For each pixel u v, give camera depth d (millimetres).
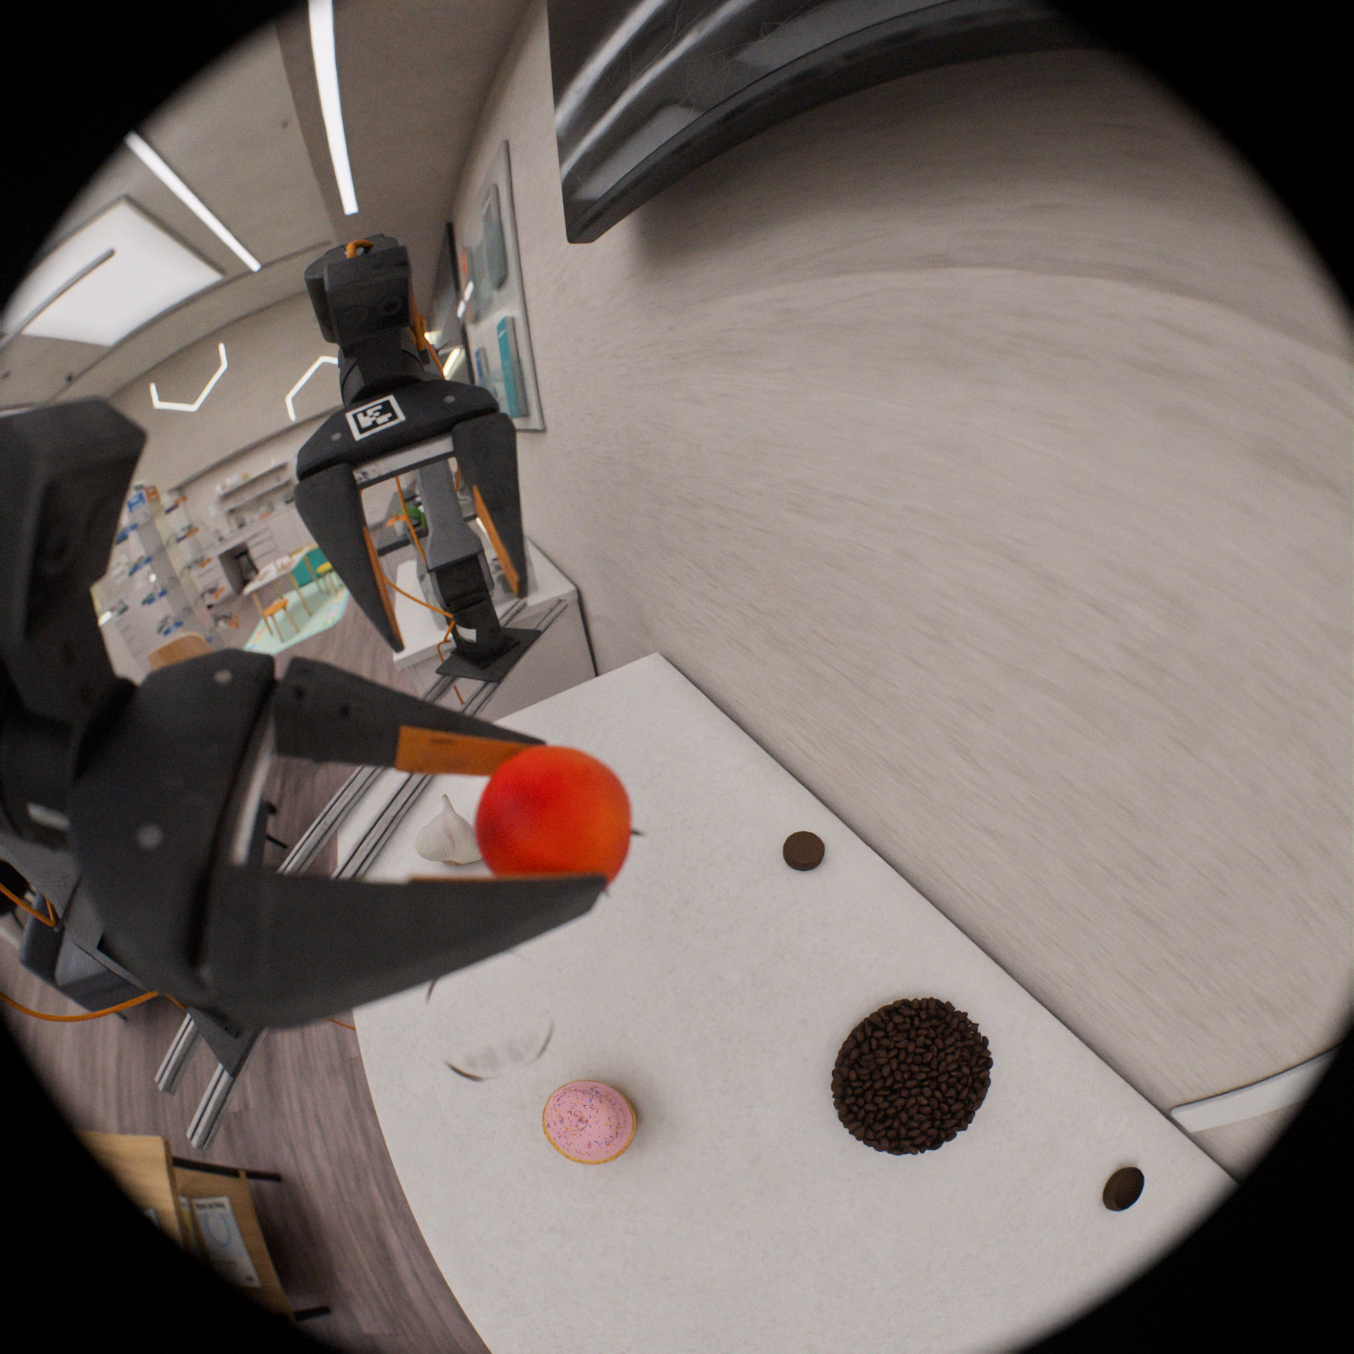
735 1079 219
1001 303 121
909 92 72
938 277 138
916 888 332
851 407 227
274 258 2063
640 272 321
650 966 296
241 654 101
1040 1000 215
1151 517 108
